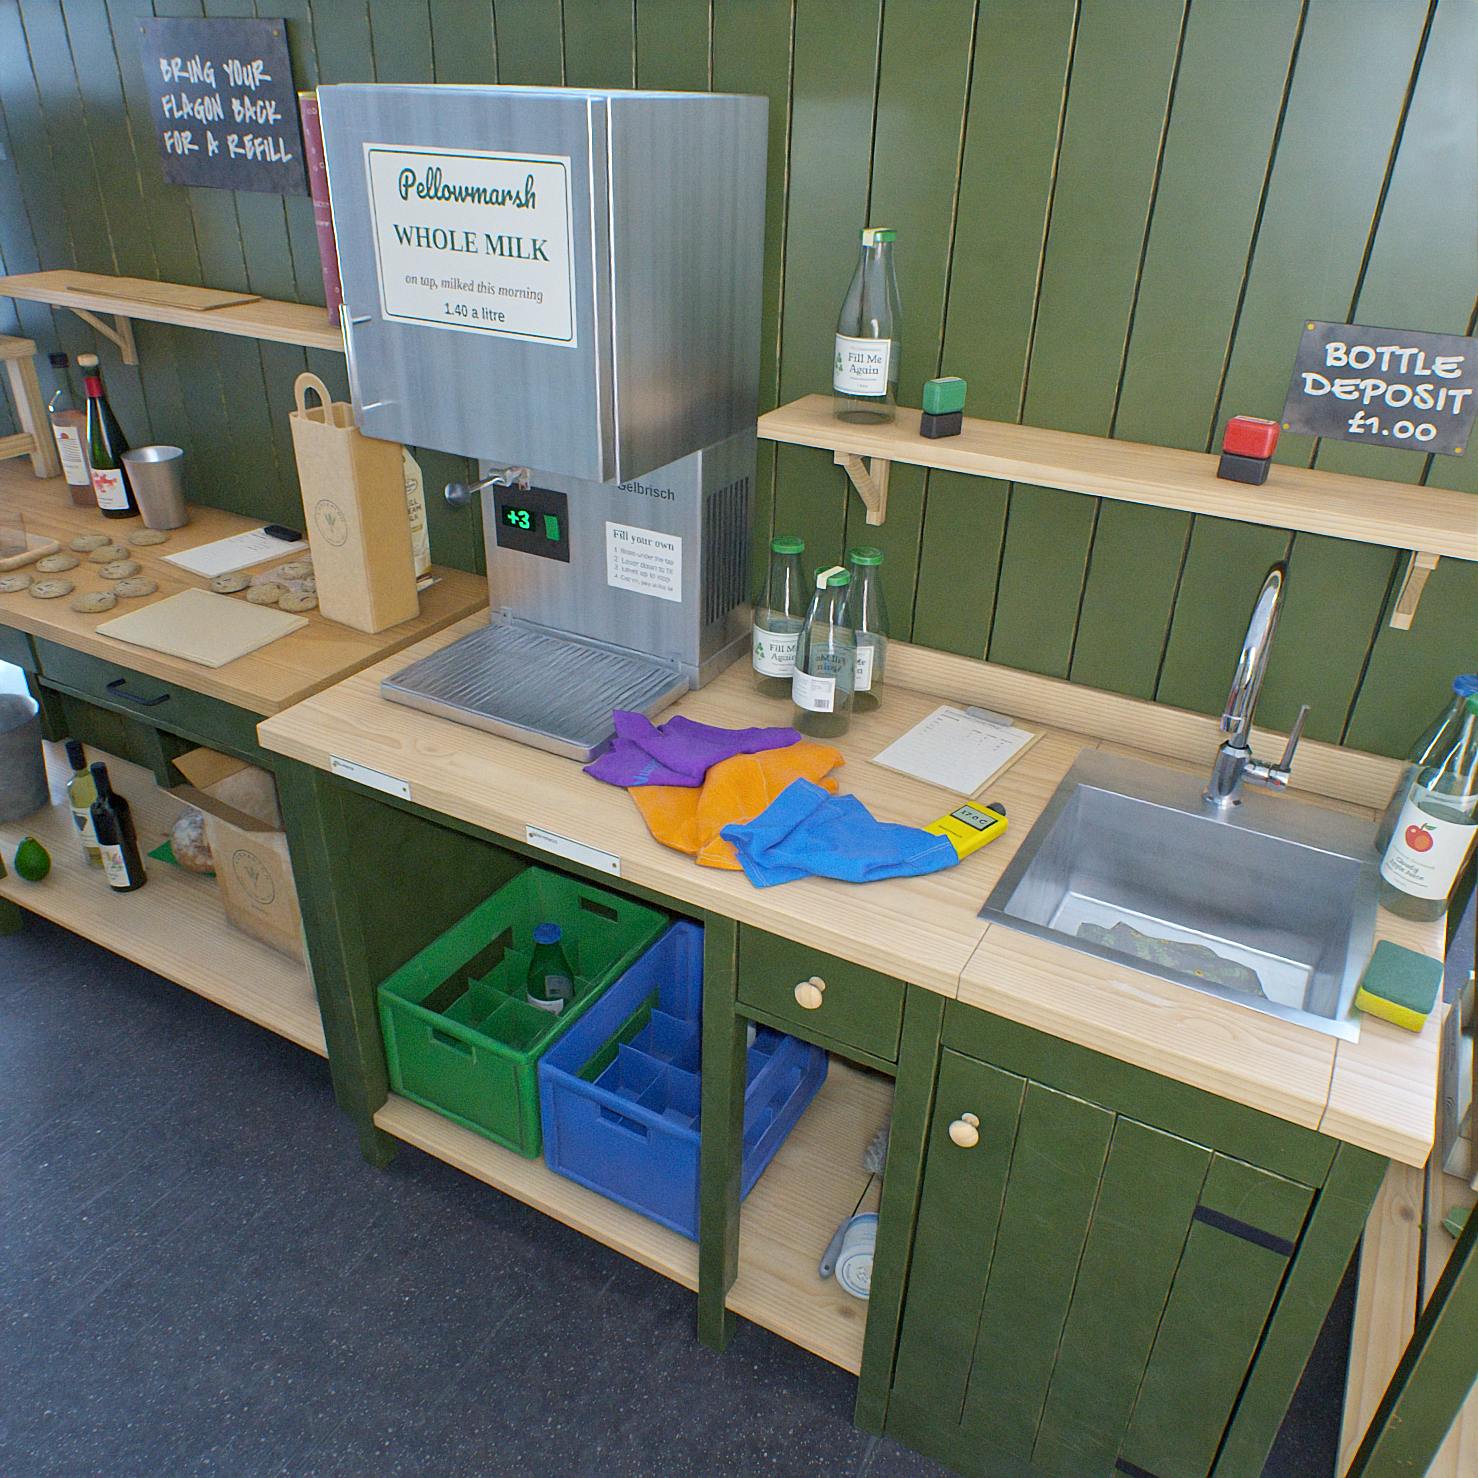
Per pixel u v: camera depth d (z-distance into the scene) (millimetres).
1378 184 1313
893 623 1837
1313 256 1370
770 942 1428
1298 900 1523
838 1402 1785
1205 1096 1220
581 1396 1783
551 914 2350
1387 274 1343
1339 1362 1862
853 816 1510
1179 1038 1189
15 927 2686
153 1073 2326
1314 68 1298
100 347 2477
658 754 1608
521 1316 1894
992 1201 1430
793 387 1754
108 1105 2252
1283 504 1338
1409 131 1280
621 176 1333
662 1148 1802
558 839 1483
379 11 1829
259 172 2064
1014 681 1754
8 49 2248
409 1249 1996
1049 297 1529
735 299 1620
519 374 1449
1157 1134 1270
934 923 1340
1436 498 1370
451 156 1367
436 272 1445
